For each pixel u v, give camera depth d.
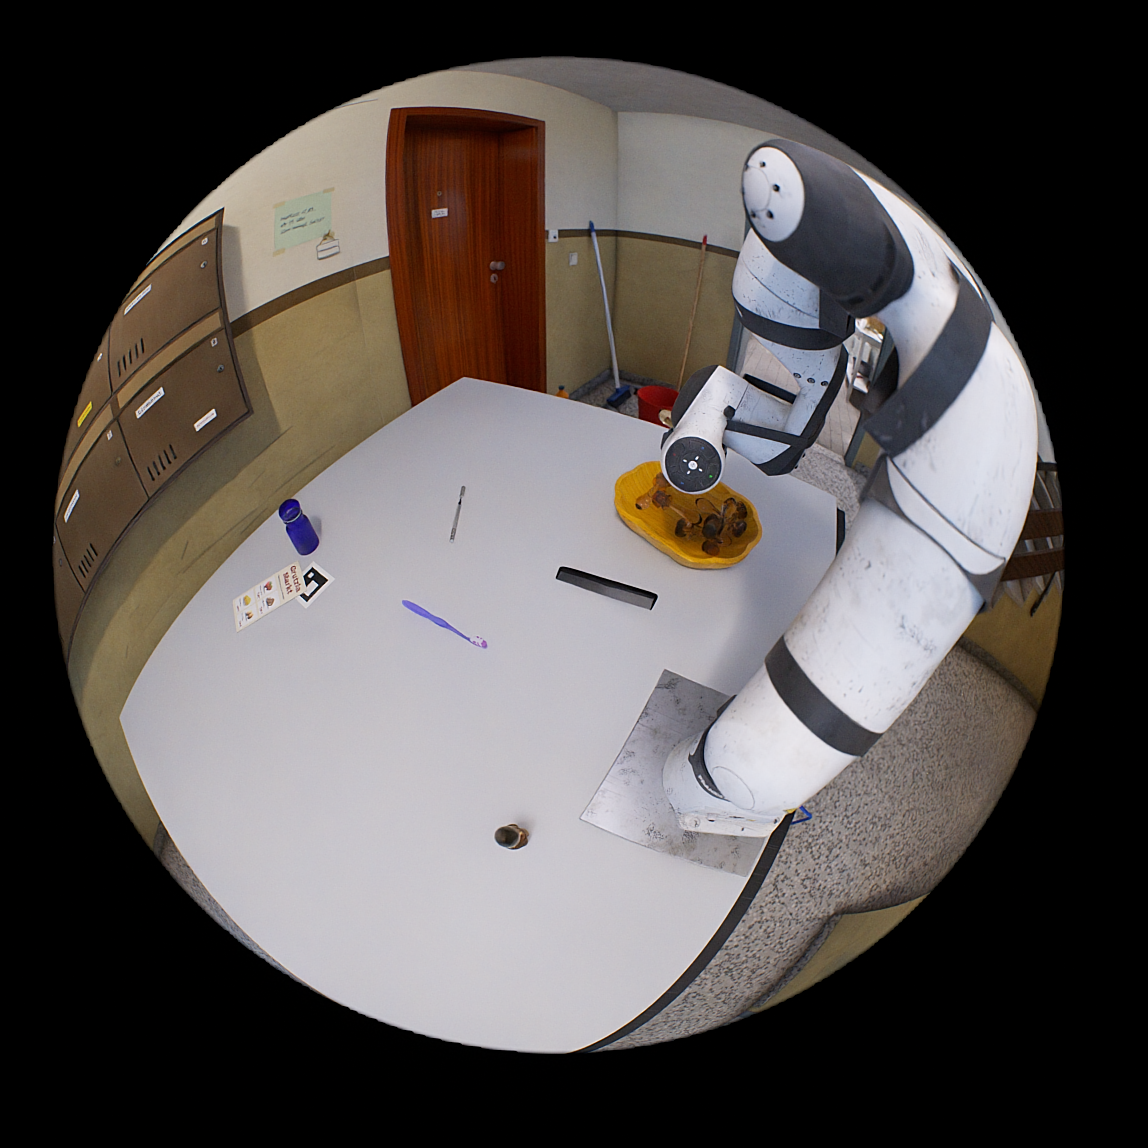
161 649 0.597
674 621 0.711
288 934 0.245
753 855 0.408
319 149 0.419
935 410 0.097
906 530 0.133
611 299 2.491
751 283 0.246
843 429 2.732
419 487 0.958
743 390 0.446
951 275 0.059
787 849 0.896
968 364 0.068
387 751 0.543
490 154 1.159
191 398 0.594
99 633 0.475
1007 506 0.074
